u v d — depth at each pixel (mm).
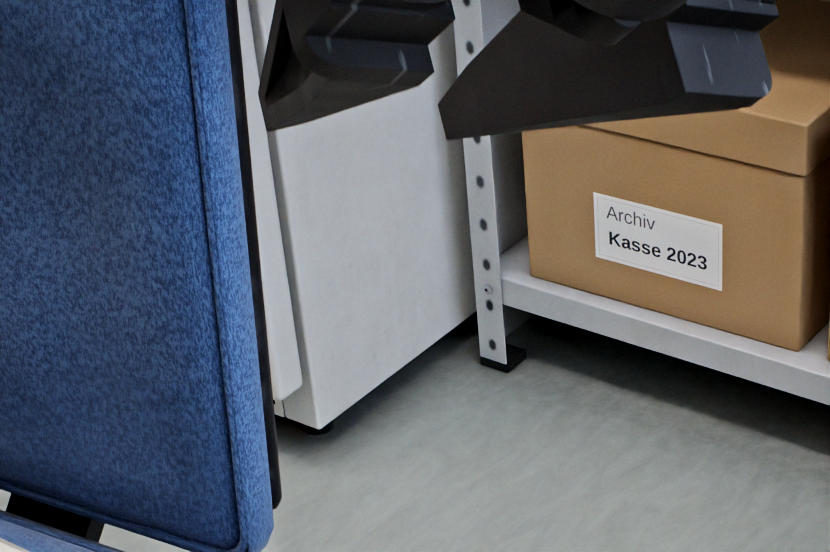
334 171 1896
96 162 997
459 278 2137
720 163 1833
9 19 976
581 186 1952
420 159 2006
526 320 2200
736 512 1901
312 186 1876
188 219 990
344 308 1982
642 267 1962
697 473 1958
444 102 480
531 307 2062
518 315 2183
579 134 1916
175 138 965
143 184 986
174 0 928
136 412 1080
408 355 2104
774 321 1899
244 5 1717
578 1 377
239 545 1100
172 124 961
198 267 1005
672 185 1882
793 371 1889
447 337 2207
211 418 1056
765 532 1872
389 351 2072
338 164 1898
